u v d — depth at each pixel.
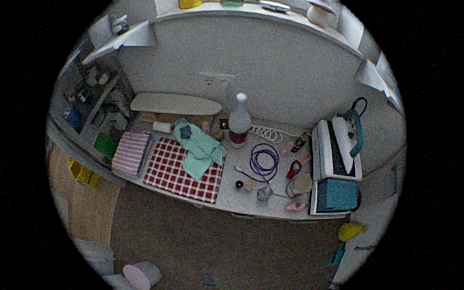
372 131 0.559
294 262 1.080
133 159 0.611
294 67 0.456
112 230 1.195
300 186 0.493
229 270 1.090
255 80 0.560
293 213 0.544
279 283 0.968
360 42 0.229
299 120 0.701
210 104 0.652
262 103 0.666
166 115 0.758
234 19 0.347
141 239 1.200
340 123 0.502
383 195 0.723
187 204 1.408
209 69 0.554
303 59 0.414
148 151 0.670
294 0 0.319
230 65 0.520
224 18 0.348
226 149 0.680
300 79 0.494
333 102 0.529
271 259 1.128
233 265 1.117
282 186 0.600
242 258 1.152
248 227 1.301
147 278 0.747
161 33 0.410
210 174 0.623
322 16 0.259
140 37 0.342
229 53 0.472
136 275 0.739
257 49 0.434
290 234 1.239
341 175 0.462
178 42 0.450
